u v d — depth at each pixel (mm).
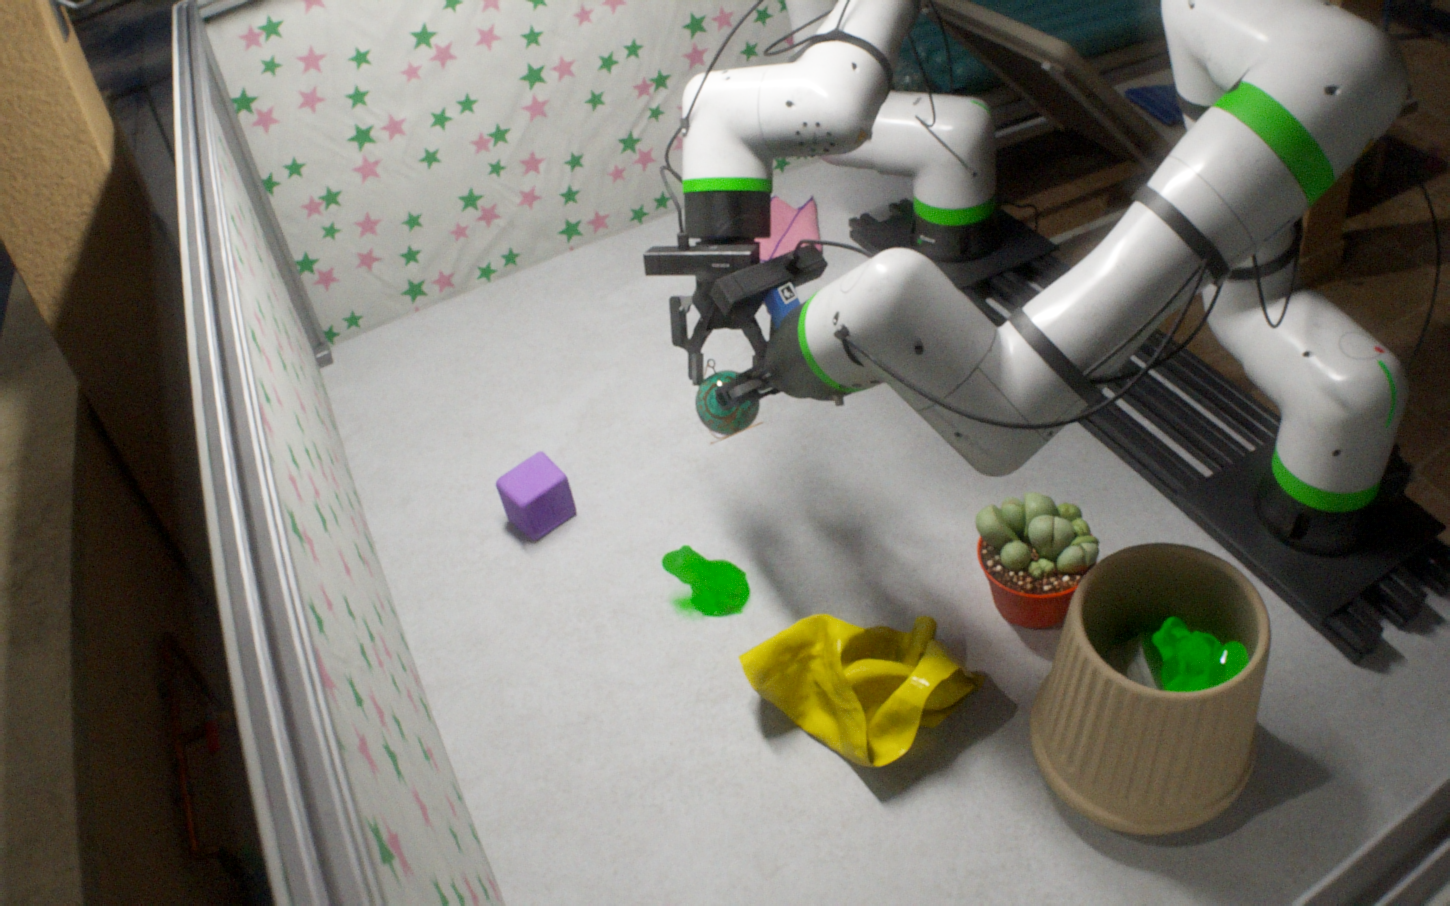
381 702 873
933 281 909
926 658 1114
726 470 1518
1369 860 325
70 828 952
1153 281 886
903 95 1669
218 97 1546
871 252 1875
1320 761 1049
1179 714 886
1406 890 314
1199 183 856
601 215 2016
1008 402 923
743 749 1176
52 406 1545
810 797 1119
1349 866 325
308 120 1659
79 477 1419
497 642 1335
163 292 1555
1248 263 1149
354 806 425
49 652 1142
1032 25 3485
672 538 1433
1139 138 2780
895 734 1109
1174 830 975
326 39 1600
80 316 1506
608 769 1177
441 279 1935
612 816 1131
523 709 1252
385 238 1839
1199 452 1397
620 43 1839
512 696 1268
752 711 1212
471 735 1232
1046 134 3871
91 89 1448
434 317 1922
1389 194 3332
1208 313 971
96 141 1384
